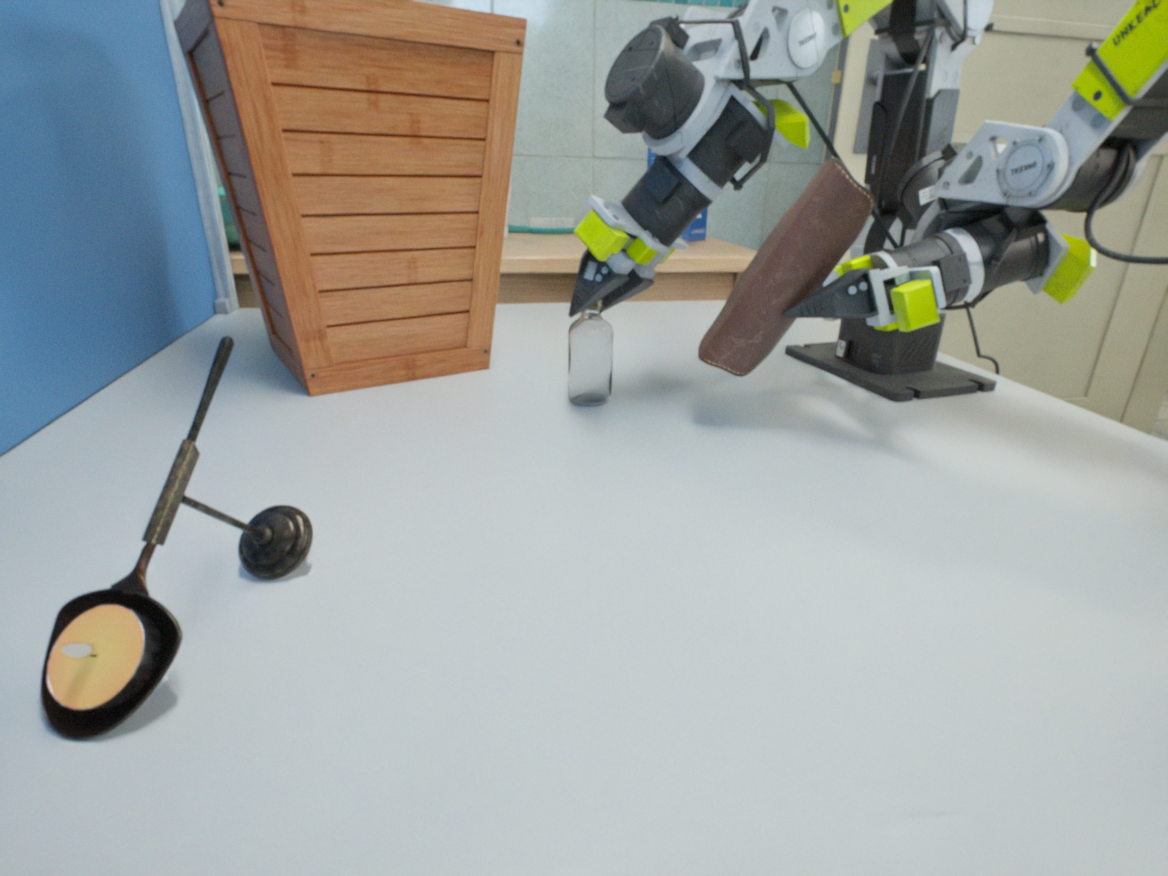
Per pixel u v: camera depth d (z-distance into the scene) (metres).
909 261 0.499
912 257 0.500
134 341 0.665
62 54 0.568
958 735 0.254
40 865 0.200
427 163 0.567
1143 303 1.423
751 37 0.446
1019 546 0.384
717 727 0.255
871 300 0.469
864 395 0.635
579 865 0.204
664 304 1.024
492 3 1.283
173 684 0.269
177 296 0.773
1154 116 0.403
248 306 1.026
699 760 0.241
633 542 0.378
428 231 0.593
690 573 0.351
